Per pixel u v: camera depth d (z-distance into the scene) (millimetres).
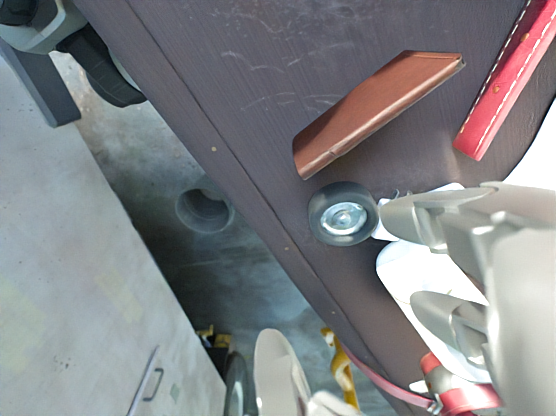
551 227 54
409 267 231
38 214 573
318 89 191
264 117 207
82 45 310
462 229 76
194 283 1726
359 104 153
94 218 727
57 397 576
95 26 178
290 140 216
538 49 143
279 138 216
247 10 168
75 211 668
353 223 215
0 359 478
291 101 198
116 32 176
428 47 171
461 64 116
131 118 1100
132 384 813
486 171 217
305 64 183
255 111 205
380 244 274
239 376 2071
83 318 661
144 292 918
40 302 559
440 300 124
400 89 132
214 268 1621
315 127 180
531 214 62
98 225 739
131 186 1307
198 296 1808
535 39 145
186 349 1180
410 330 361
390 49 173
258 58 183
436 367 366
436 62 128
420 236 111
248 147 223
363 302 333
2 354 482
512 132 198
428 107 192
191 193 1189
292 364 80
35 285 552
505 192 81
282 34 174
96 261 720
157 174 1252
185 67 190
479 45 168
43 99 591
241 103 202
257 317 1900
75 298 644
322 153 147
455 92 185
